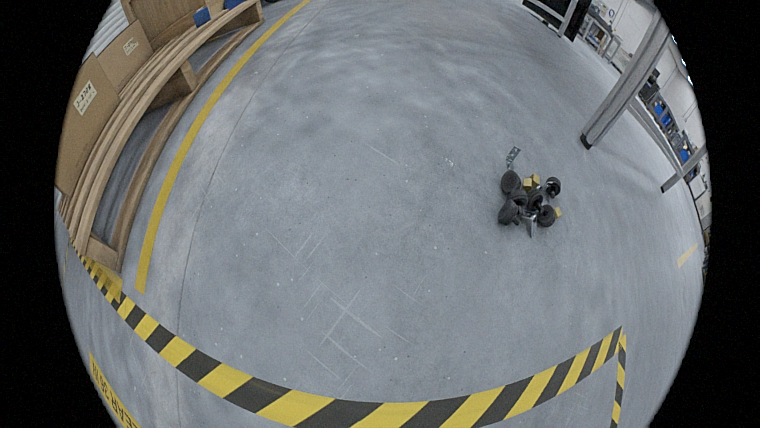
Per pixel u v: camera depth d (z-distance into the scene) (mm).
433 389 187
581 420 130
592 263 252
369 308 225
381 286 236
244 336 195
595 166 364
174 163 293
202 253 230
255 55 462
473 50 514
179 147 312
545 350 198
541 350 199
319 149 310
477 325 219
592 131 346
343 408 173
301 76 396
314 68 410
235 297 213
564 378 174
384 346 208
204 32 366
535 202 268
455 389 186
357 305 225
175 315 184
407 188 289
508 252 258
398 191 287
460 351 206
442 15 663
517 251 259
